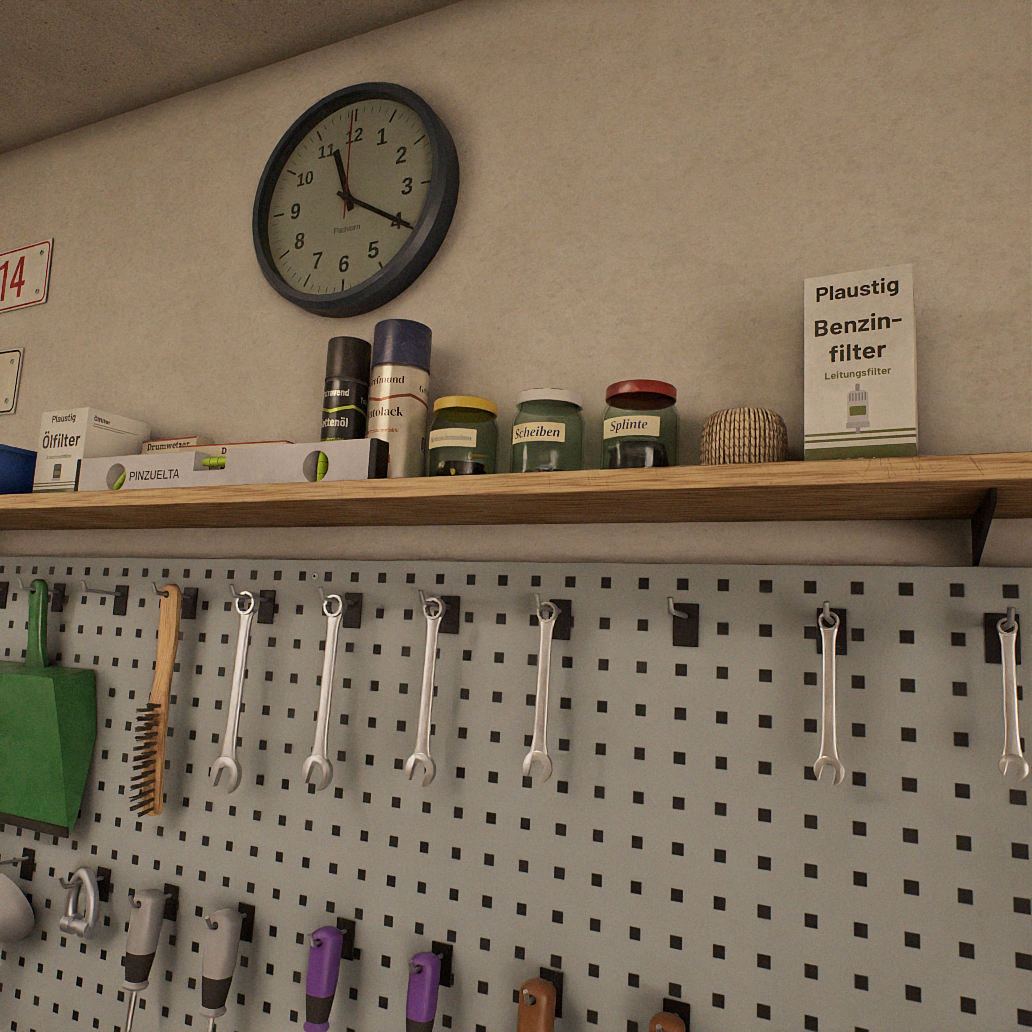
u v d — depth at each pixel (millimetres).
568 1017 746
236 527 1034
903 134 755
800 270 778
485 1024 779
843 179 773
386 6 1022
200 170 1173
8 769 1066
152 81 1190
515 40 963
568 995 749
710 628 741
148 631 1049
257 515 894
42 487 1042
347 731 895
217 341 1108
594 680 781
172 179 1197
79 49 1129
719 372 798
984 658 645
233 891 931
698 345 812
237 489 793
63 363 1246
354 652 906
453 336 941
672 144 856
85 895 1030
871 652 681
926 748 653
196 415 1105
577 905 757
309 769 857
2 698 1066
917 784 653
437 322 954
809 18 810
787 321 777
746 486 582
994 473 515
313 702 921
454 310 946
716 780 720
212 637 1000
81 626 1105
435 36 1018
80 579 1120
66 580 1132
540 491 651
